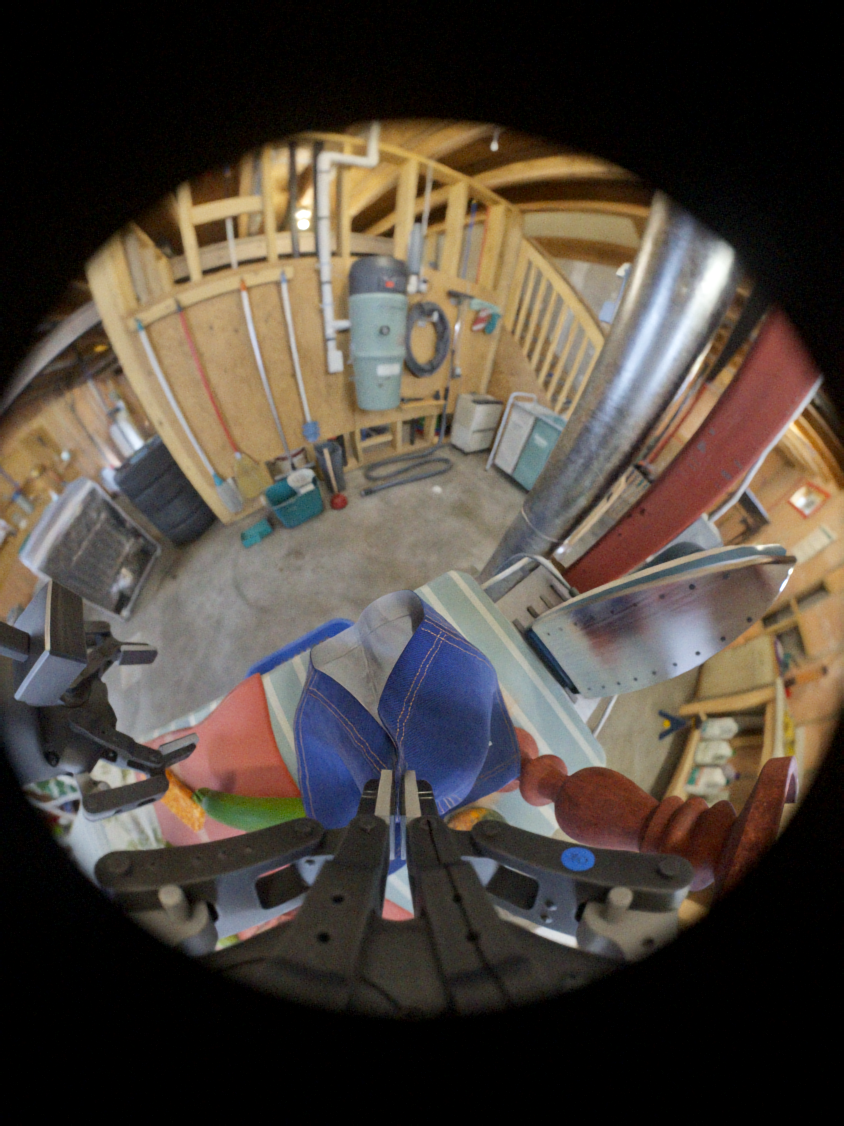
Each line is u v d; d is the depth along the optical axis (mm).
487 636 242
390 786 61
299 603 1132
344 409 1292
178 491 979
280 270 357
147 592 1000
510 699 204
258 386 832
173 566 1149
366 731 104
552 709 197
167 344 320
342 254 418
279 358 774
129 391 1630
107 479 1353
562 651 193
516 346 1234
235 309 415
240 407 857
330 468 1260
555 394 1742
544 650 237
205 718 154
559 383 1580
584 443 222
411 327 910
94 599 553
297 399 1045
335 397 1181
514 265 658
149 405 465
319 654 210
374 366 906
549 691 208
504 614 275
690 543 102
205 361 528
